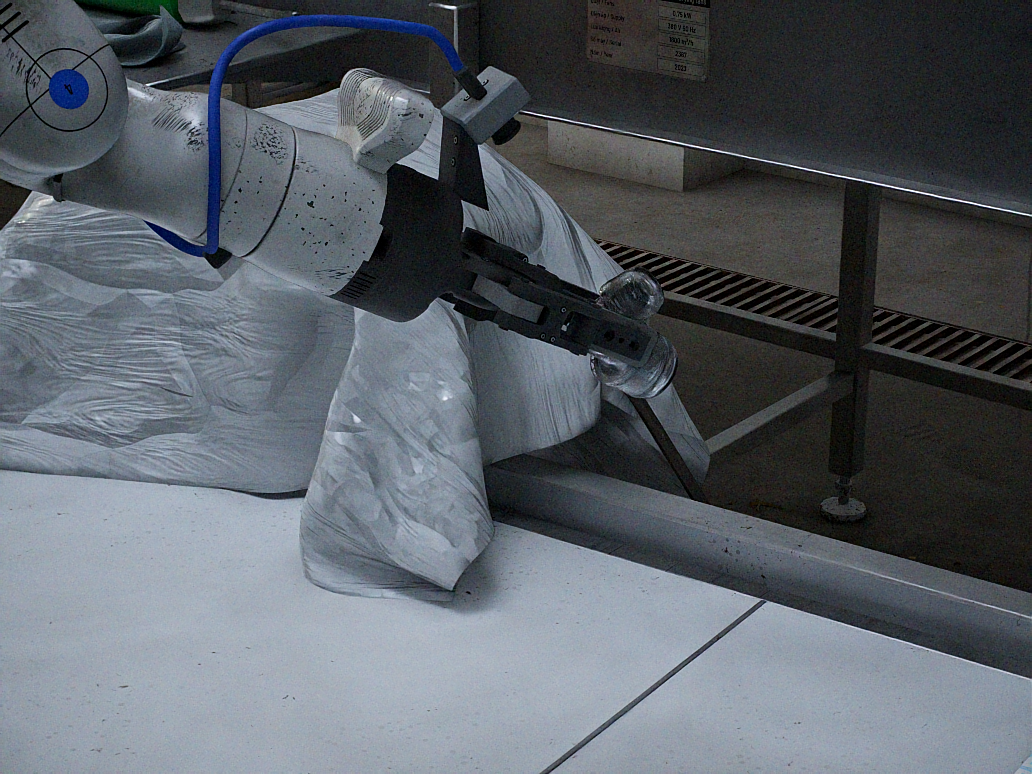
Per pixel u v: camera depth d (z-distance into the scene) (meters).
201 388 1.589
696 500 1.540
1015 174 1.938
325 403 1.564
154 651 1.359
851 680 1.327
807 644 1.370
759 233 4.538
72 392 1.629
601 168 4.943
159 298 1.613
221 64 1.020
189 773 1.226
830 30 2.016
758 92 2.086
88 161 0.982
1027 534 3.184
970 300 4.150
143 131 1.038
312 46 2.285
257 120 1.036
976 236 4.525
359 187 1.048
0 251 1.634
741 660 1.350
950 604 1.370
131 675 1.330
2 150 0.974
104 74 0.972
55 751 1.247
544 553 1.491
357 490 1.428
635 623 1.396
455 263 1.071
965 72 1.940
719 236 4.518
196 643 1.369
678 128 2.158
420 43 2.341
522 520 1.541
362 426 1.431
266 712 1.289
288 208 1.032
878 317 4.088
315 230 1.039
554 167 5.000
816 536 1.447
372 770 1.230
